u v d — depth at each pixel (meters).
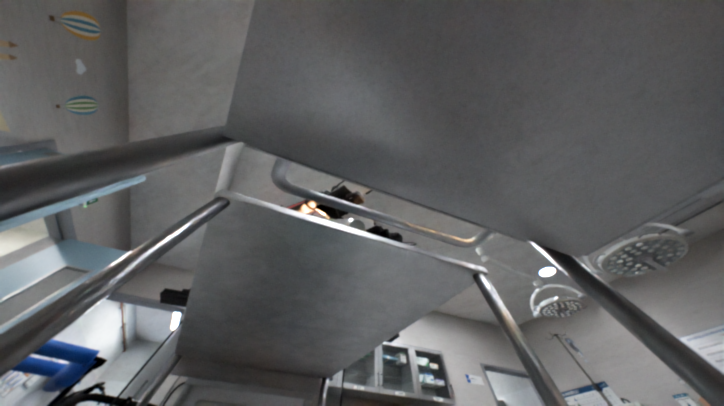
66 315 0.180
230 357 0.786
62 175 0.107
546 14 0.155
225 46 1.683
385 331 0.654
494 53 0.169
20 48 1.221
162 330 4.578
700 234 3.129
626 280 3.626
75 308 0.185
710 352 2.682
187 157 0.182
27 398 2.724
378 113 0.196
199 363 0.795
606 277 3.720
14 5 1.129
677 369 0.186
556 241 0.283
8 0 1.105
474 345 4.044
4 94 1.256
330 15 0.158
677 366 0.186
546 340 4.147
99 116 1.773
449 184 0.237
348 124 0.202
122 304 3.484
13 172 0.095
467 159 0.220
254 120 0.201
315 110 0.195
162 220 2.717
